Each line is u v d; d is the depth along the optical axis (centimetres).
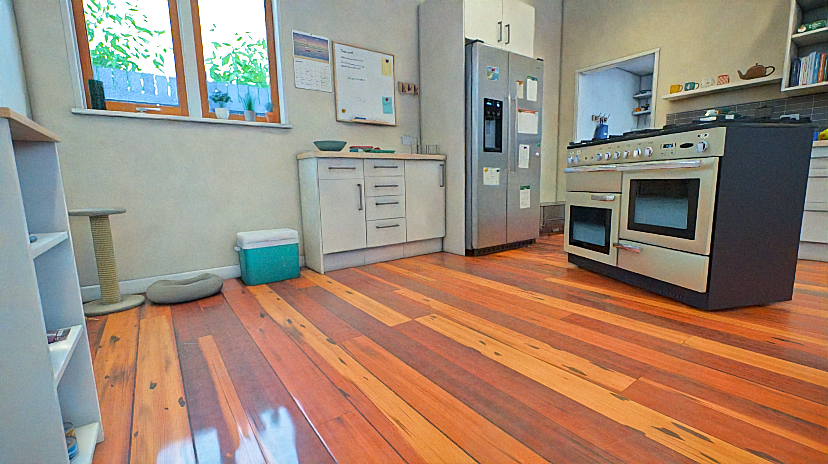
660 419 98.8
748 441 89.9
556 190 498.9
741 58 333.2
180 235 238.8
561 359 132.6
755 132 163.8
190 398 113.4
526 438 92.7
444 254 325.8
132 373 129.5
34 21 189.8
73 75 200.6
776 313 171.5
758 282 176.7
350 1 293.0
